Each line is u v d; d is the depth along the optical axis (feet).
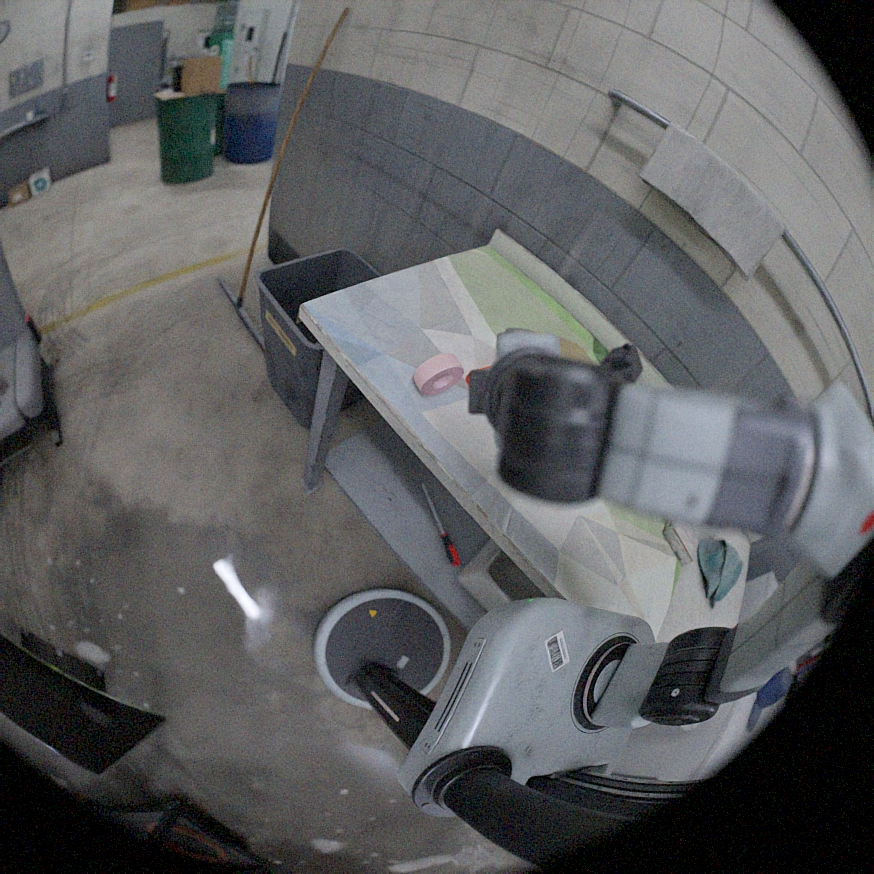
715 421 0.209
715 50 0.544
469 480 1.338
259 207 7.968
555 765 0.321
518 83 1.891
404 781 0.377
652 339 2.004
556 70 1.606
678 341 1.825
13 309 2.595
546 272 2.483
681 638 0.393
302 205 4.912
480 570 2.591
